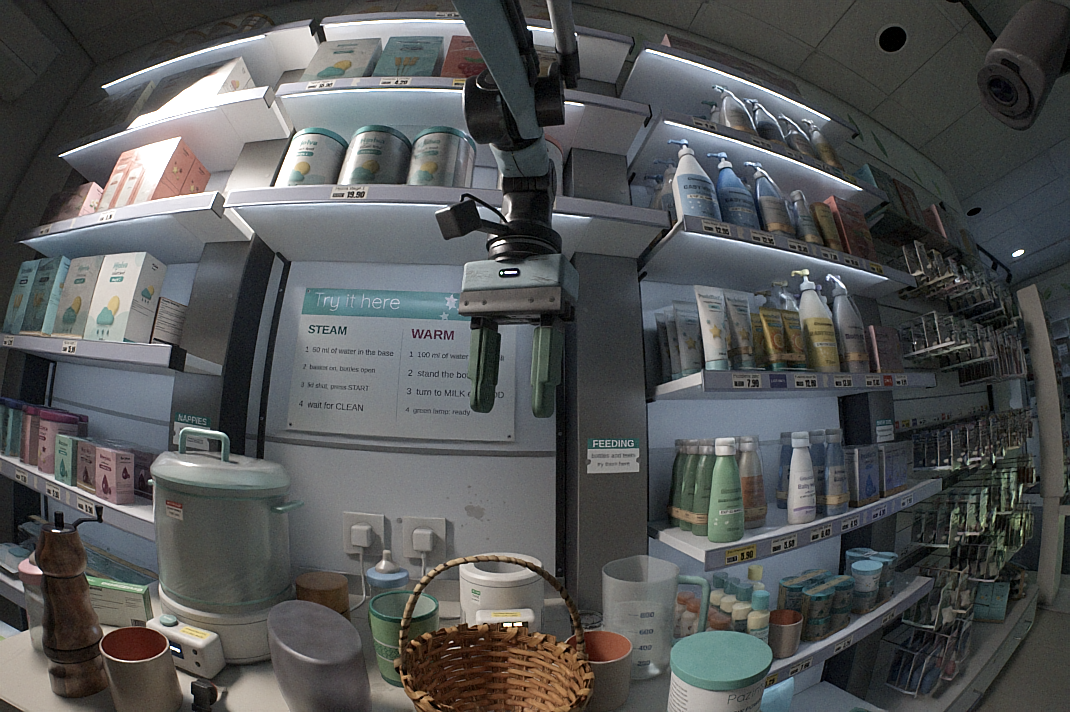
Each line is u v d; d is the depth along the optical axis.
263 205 0.499
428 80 0.606
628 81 0.875
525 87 0.214
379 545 0.629
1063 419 0.798
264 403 0.651
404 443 0.694
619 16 1.198
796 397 0.854
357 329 0.722
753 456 0.625
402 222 0.615
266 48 0.642
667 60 0.793
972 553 0.692
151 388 0.598
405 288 0.766
